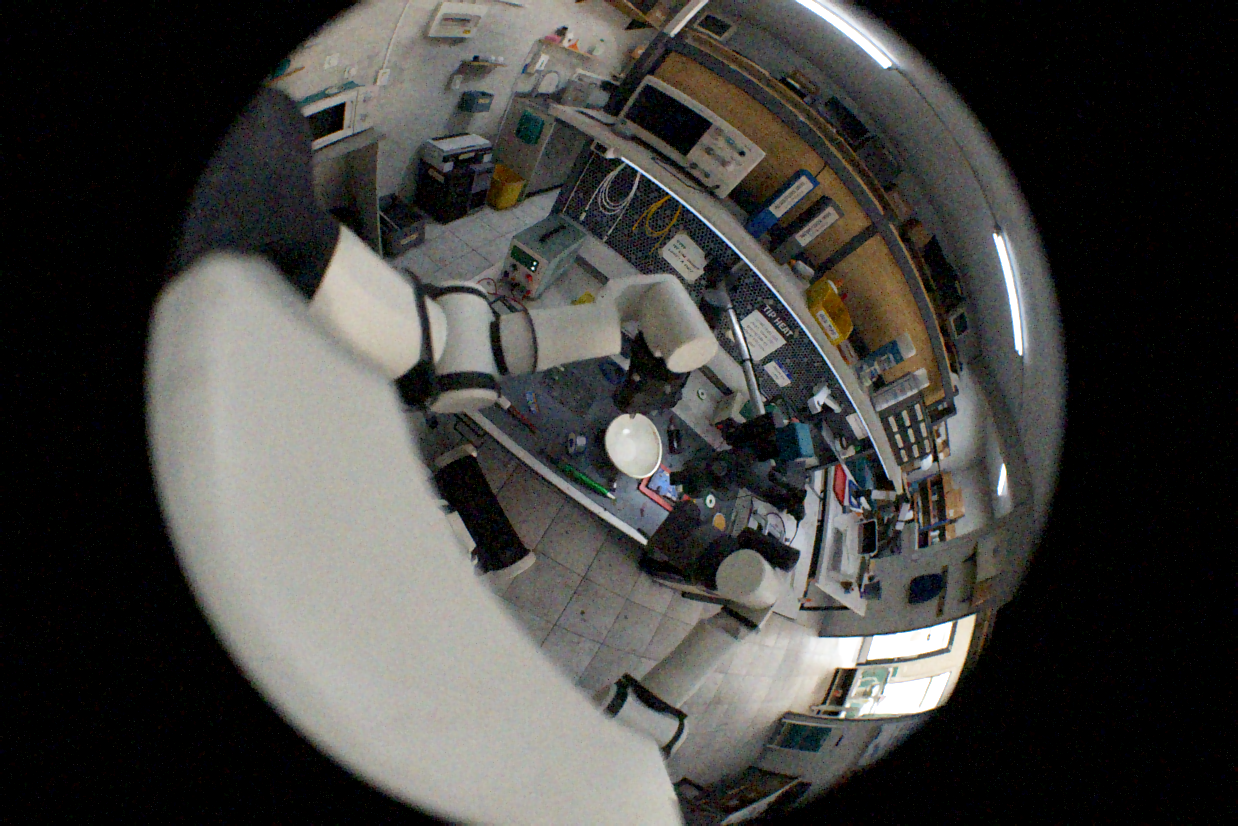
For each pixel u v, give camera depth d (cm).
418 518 5.0
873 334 61.0
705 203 42.8
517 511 125.5
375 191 92.5
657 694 20.9
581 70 151.5
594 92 155.8
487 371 26.5
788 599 81.3
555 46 107.4
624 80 42.0
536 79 136.4
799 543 96.5
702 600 127.4
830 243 53.8
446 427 125.1
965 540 84.1
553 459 64.1
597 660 105.5
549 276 77.3
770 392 92.7
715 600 120.7
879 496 121.4
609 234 81.9
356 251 12.0
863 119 102.9
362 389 5.2
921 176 92.2
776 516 95.0
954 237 99.2
